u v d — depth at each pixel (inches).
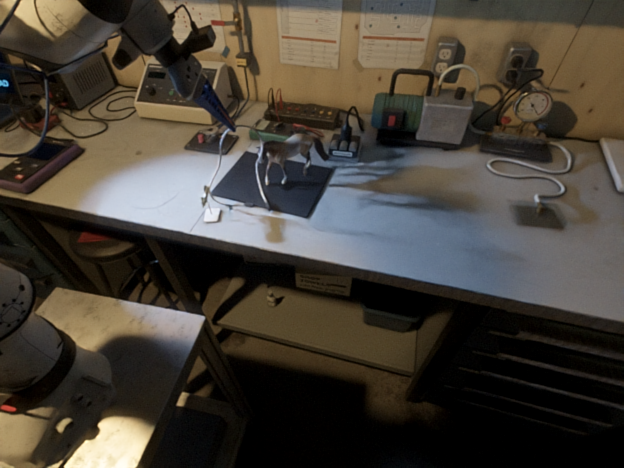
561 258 30.83
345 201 36.61
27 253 50.43
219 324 57.91
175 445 42.83
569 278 29.34
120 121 49.27
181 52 23.30
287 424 53.01
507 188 37.57
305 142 35.96
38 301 69.13
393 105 40.65
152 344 27.68
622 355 28.18
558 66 39.19
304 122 46.63
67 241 52.44
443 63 40.48
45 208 37.88
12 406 20.26
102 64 53.41
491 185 37.97
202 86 25.85
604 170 39.42
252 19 44.44
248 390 56.58
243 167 40.83
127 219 35.35
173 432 43.82
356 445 50.92
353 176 39.53
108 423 23.77
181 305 67.87
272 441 51.48
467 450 50.22
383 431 52.11
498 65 40.73
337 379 57.52
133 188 38.79
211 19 45.78
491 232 33.15
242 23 45.14
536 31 37.40
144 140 45.67
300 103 48.88
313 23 42.77
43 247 49.00
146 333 28.35
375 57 43.70
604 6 34.46
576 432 41.28
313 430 52.38
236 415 48.67
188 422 44.58
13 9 16.62
